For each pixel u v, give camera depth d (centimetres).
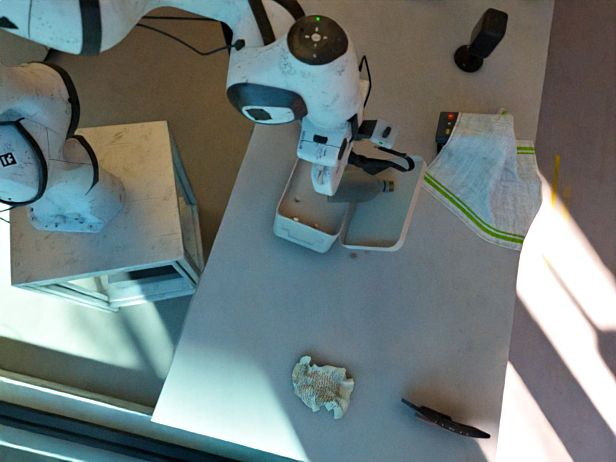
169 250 108.5
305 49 50.2
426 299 112.2
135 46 203.1
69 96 79.7
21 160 71.9
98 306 150.5
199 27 210.5
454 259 116.2
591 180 217.1
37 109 73.4
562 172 216.1
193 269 124.9
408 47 132.9
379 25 133.7
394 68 130.2
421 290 112.6
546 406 183.6
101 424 151.0
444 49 134.5
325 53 50.1
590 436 182.7
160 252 108.1
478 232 119.2
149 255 107.5
